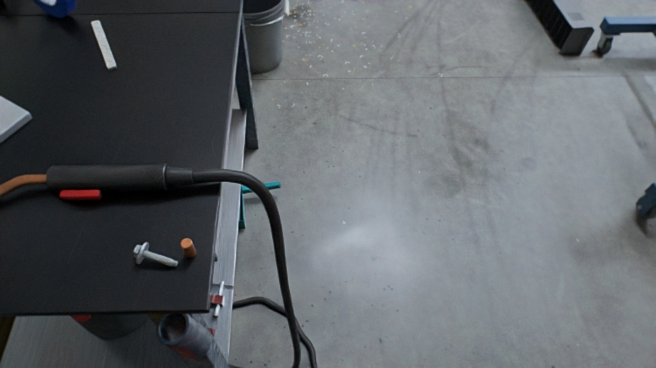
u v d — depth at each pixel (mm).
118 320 1036
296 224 1532
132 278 501
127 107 644
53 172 542
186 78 677
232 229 1285
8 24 749
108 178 541
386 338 1321
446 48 2036
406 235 1509
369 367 1276
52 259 513
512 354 1295
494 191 1607
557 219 1544
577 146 1723
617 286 1409
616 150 1712
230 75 681
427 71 1951
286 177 1639
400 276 1428
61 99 653
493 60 1992
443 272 1436
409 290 1402
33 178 550
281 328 1337
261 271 1437
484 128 1771
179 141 610
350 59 1992
